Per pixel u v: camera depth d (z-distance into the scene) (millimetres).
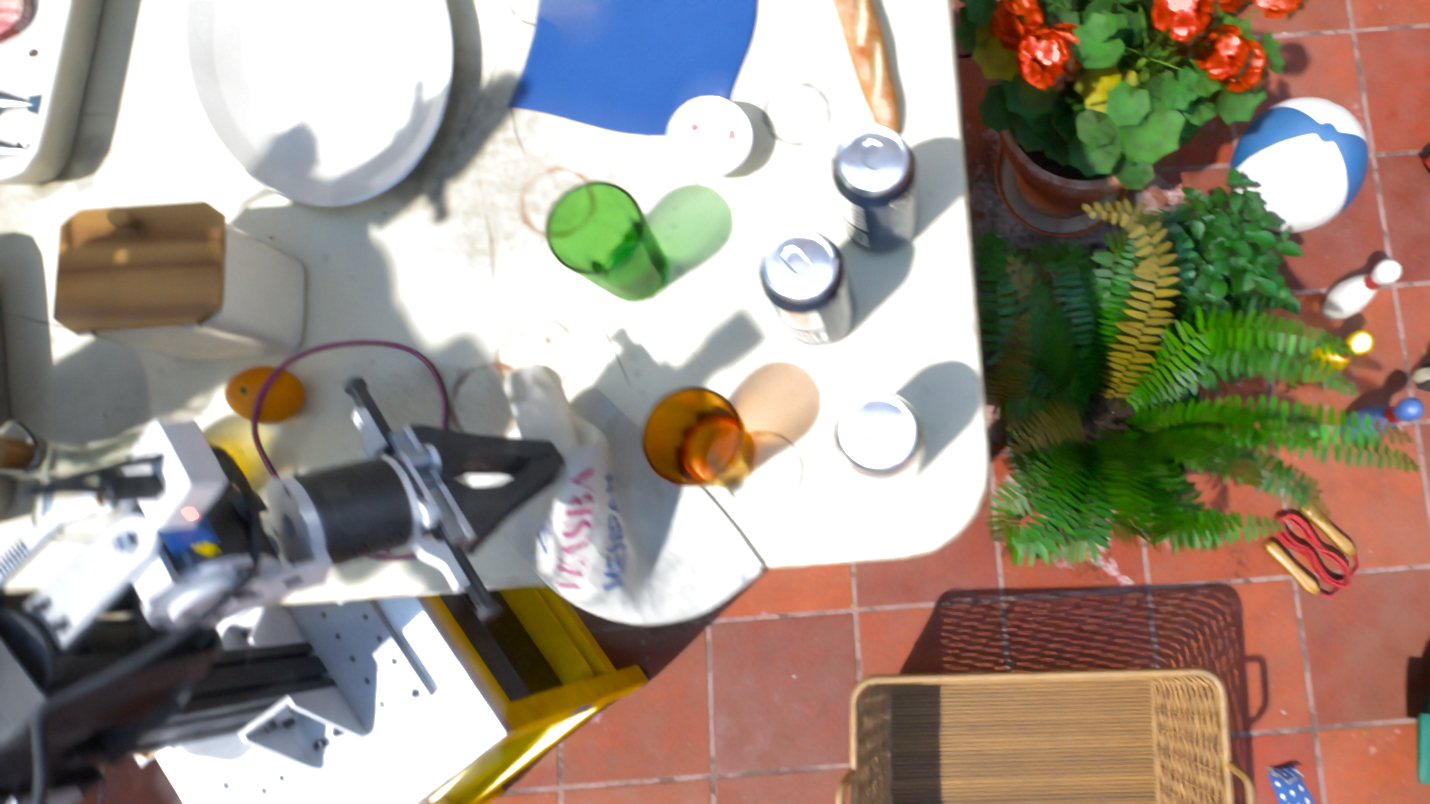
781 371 710
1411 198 1479
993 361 1086
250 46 744
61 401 703
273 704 821
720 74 748
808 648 1362
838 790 1072
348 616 893
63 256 622
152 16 754
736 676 1355
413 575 684
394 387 706
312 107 736
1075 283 1111
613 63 749
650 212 730
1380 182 1483
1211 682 1144
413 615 903
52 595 376
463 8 757
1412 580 1383
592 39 753
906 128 742
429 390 706
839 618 1370
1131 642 1366
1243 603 1376
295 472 696
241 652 799
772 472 698
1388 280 1260
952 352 713
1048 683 1346
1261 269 1185
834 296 616
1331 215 1338
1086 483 1102
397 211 729
